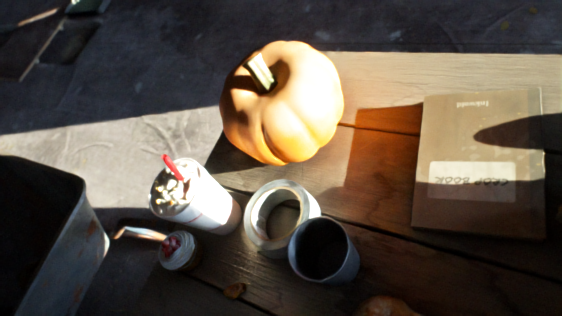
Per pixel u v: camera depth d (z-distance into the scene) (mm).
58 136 2571
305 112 532
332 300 511
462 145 517
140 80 2457
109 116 2416
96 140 2352
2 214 1535
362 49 1762
